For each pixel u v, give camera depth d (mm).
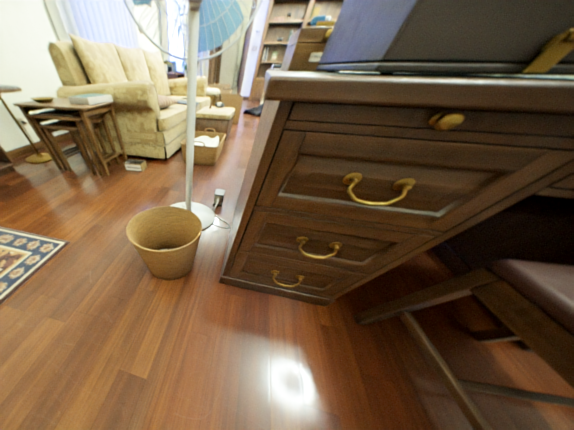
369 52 272
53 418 487
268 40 4438
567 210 601
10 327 653
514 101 202
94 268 847
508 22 205
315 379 554
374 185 334
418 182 312
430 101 217
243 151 2051
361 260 496
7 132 1723
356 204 373
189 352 603
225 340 630
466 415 385
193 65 585
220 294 758
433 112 241
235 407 507
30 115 1260
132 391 529
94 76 1529
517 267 347
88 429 473
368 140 283
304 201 393
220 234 1029
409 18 215
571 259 574
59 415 491
